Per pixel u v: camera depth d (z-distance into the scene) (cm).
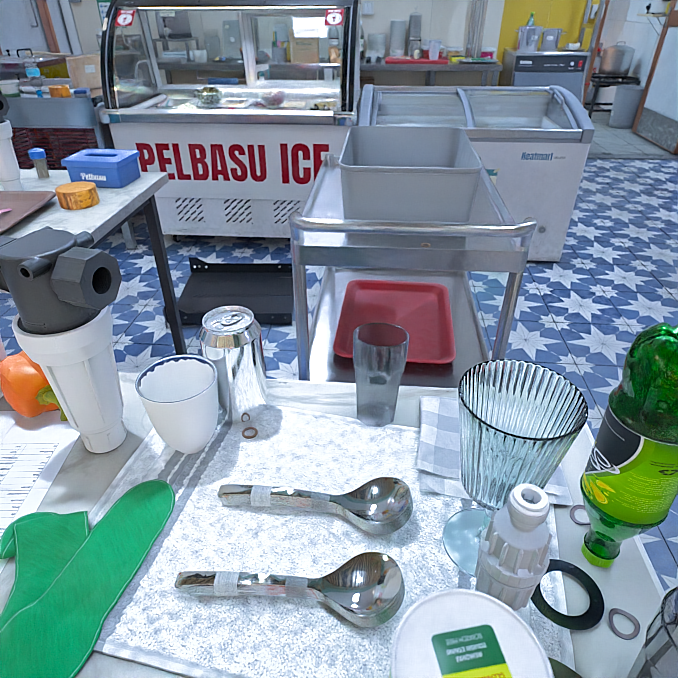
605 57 536.3
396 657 21.6
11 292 43.6
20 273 41.0
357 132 120.7
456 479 51.1
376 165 124.4
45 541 45.1
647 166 411.1
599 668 37.4
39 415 60.4
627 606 41.1
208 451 54.9
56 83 291.0
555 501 49.1
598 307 225.9
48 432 58.0
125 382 65.5
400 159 123.2
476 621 22.7
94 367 48.9
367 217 97.5
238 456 54.3
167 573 43.3
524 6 379.1
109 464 54.0
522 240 84.7
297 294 94.8
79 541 45.5
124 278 252.1
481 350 118.9
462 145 113.4
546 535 33.7
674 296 233.7
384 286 143.3
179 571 43.5
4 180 127.1
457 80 410.3
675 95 442.4
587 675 37.0
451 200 94.0
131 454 55.2
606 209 329.1
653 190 360.5
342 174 94.0
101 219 114.0
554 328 211.9
